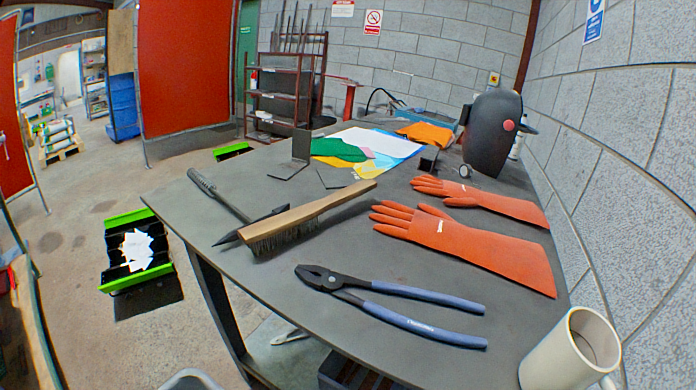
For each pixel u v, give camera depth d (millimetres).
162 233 1381
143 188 1943
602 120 476
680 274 141
